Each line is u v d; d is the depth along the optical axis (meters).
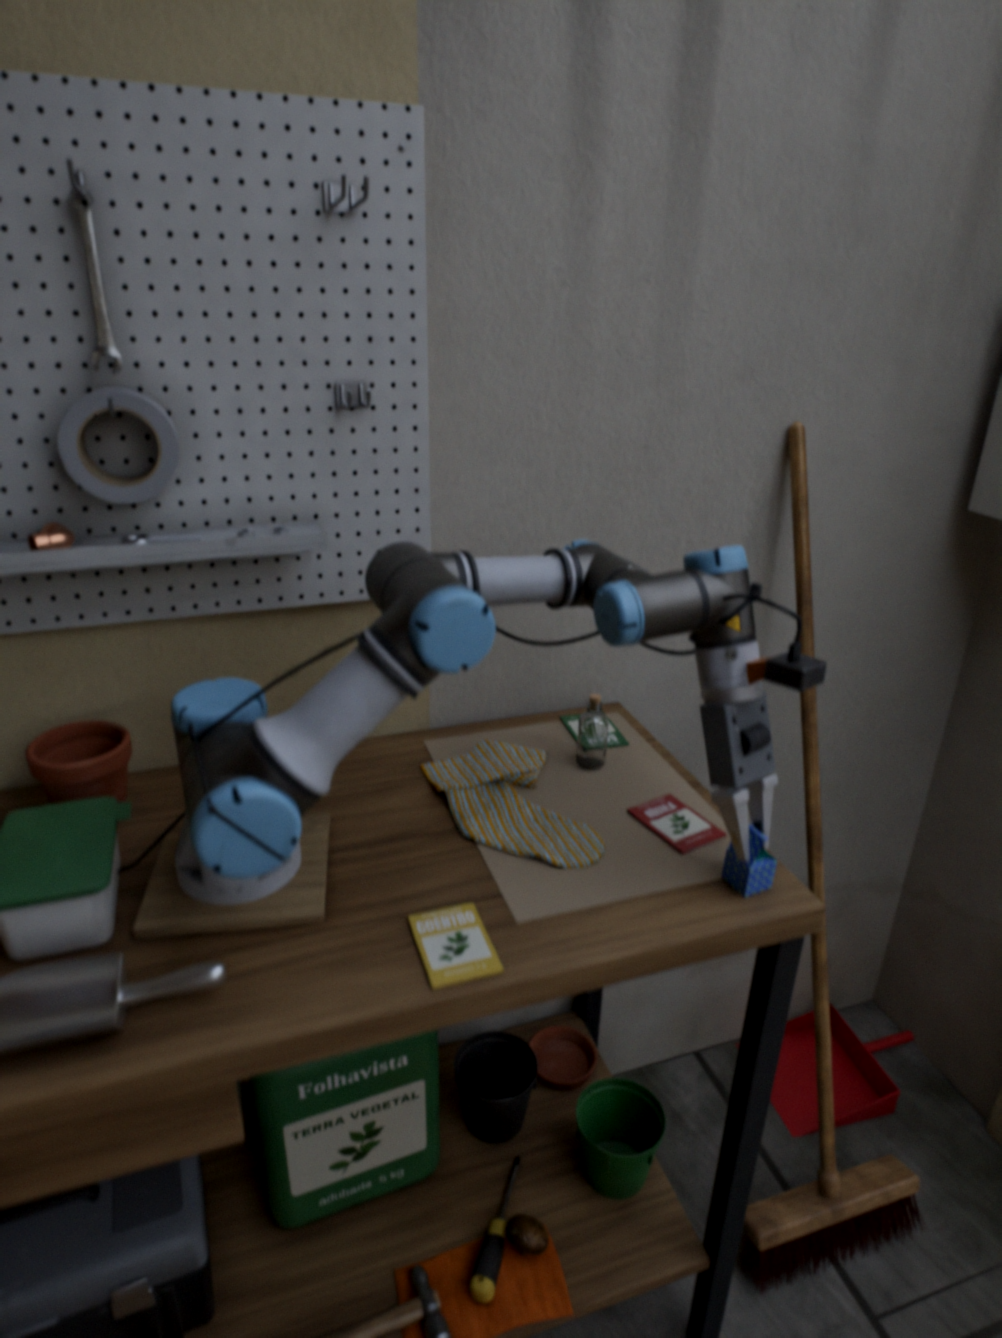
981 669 1.525
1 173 0.820
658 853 0.978
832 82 1.065
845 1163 1.551
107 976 0.765
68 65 0.821
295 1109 1.091
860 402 1.267
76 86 0.812
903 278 1.207
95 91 0.818
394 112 0.905
